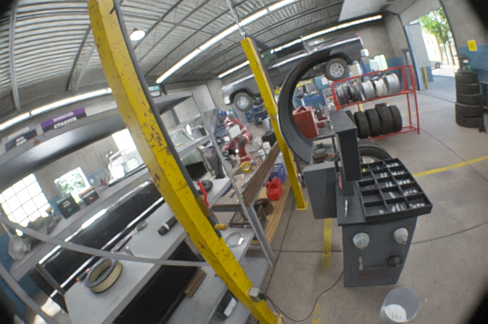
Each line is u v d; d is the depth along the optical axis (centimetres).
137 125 54.5
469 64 176.7
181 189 65.4
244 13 444.4
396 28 501.2
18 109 194.9
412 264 95.7
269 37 715.6
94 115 57.0
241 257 126.1
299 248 178.6
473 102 147.5
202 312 87.6
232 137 229.6
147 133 56.3
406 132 279.3
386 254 85.0
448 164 155.6
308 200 251.9
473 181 104.2
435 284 66.5
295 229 208.8
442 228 100.1
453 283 54.1
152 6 261.8
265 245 171.6
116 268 66.0
